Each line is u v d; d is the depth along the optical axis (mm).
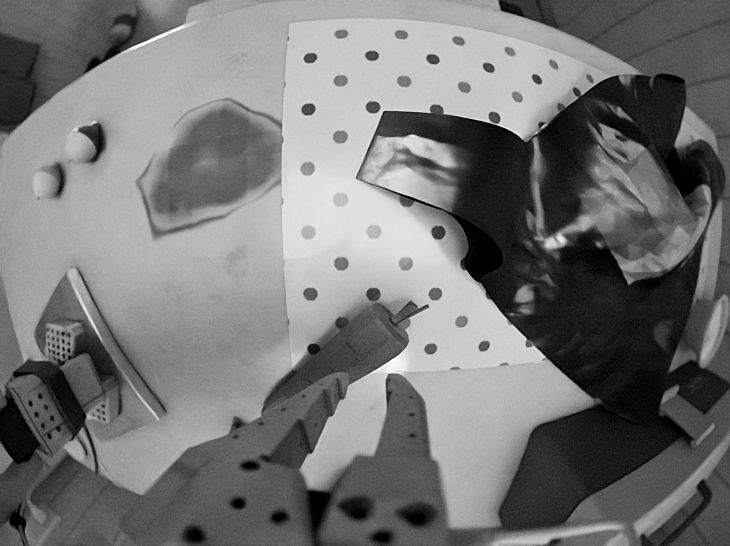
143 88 139
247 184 156
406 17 129
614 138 100
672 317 157
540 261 159
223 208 159
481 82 137
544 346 172
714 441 66
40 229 163
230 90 142
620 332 169
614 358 173
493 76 136
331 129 147
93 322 167
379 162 139
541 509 147
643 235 114
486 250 152
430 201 113
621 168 105
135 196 157
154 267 168
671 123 88
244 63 138
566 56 126
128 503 278
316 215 158
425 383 182
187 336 179
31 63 298
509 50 130
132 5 656
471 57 133
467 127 107
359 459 51
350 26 131
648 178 95
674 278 157
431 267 164
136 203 159
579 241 141
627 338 171
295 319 172
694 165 102
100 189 156
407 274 165
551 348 172
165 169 153
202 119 146
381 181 136
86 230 163
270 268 167
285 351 179
